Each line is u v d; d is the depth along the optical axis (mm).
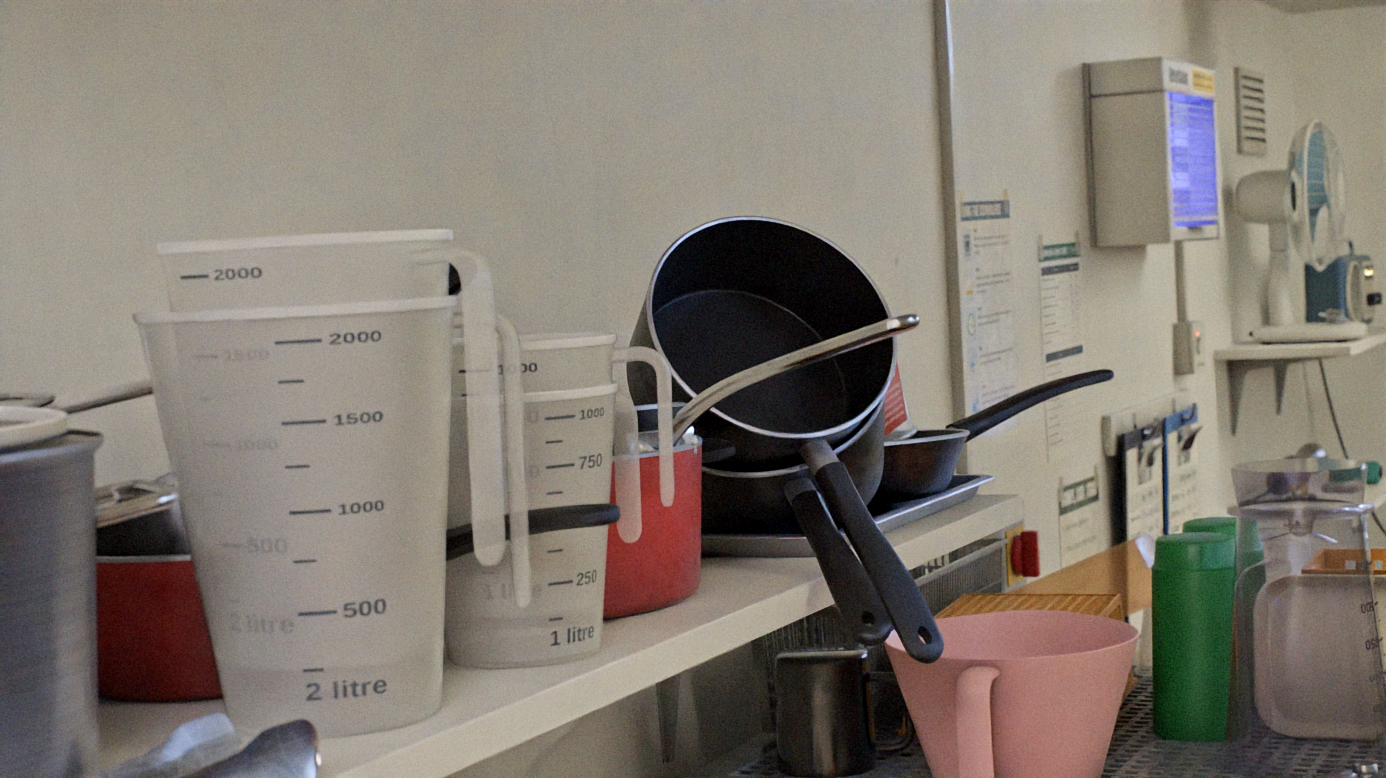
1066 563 3059
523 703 1109
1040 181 3000
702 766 1987
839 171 2330
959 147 2692
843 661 1758
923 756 1821
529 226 1730
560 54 1784
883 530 1661
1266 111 4457
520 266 1716
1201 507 3829
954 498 1808
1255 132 4300
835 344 1281
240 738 1050
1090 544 3173
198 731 946
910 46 2542
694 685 1977
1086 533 3156
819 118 2283
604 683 1187
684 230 1984
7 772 848
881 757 1818
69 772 884
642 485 1338
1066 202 3113
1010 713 1610
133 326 1301
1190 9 3858
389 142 1554
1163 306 3618
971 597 2092
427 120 1600
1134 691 2026
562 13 1788
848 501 1483
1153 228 3176
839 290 1618
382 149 1545
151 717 1112
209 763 950
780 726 1780
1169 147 3173
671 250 1553
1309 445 4393
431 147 1603
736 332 1637
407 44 1578
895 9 2500
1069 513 3080
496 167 1687
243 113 1403
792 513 1565
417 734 1038
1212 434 3924
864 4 2411
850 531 1471
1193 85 3323
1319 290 4244
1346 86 4669
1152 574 1843
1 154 1206
